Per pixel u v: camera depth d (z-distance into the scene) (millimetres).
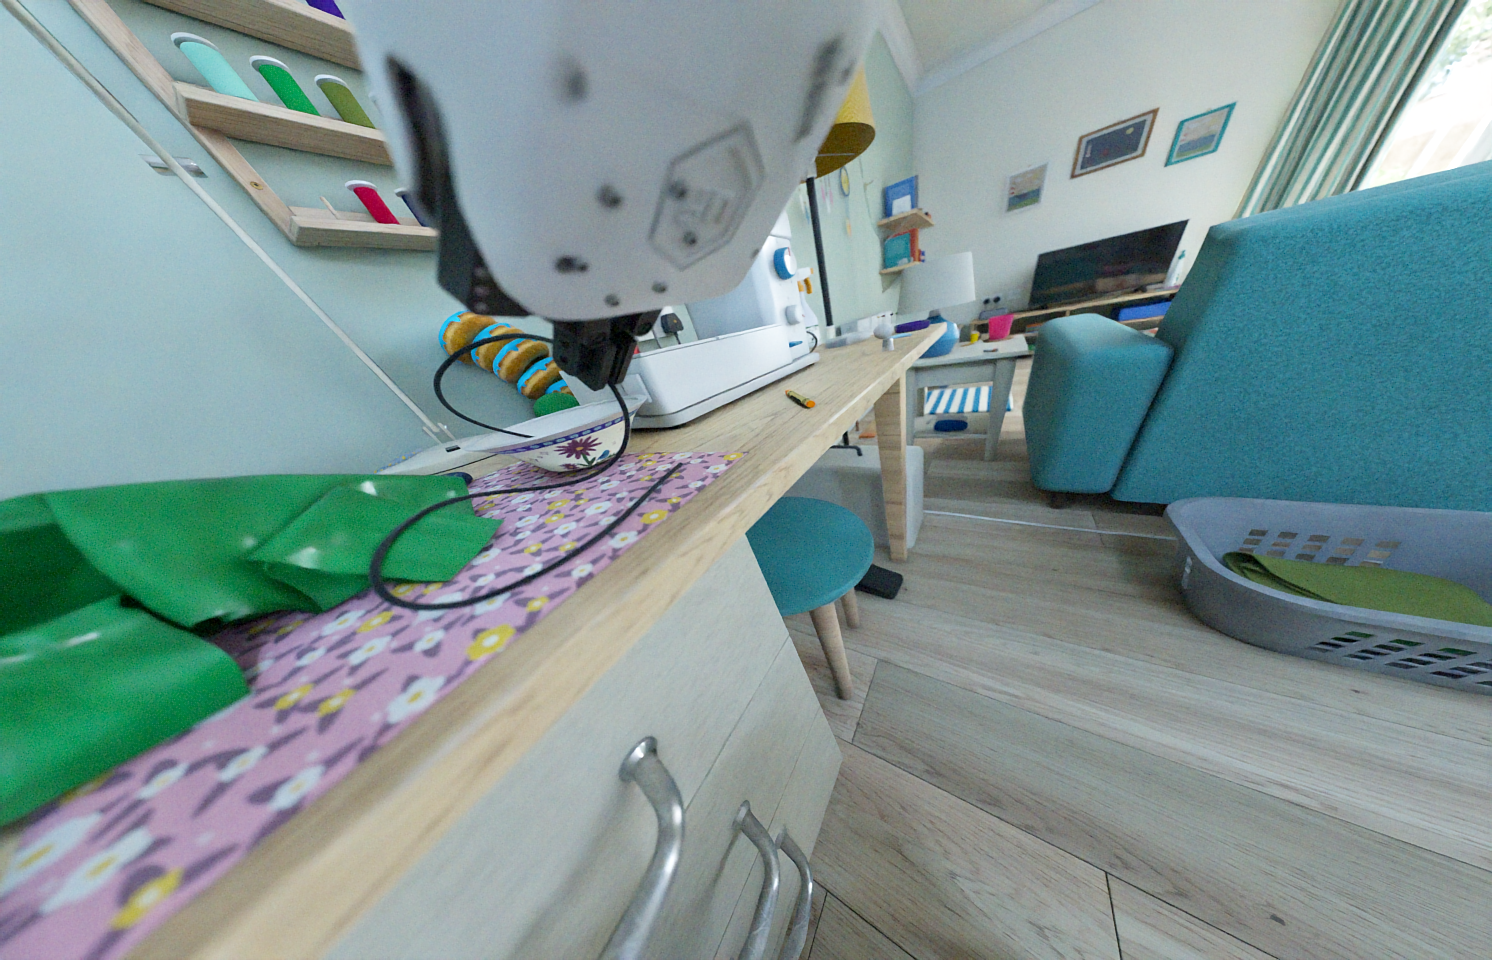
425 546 153
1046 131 2208
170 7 305
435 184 84
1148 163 2110
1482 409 535
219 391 352
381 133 382
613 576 124
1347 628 478
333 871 64
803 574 448
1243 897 371
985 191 2503
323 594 135
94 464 306
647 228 84
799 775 352
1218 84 1850
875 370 396
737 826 240
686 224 92
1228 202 2070
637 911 109
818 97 81
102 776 88
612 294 98
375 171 421
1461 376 524
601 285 92
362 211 416
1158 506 941
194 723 96
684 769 186
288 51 362
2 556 103
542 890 123
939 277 1053
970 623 734
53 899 64
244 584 117
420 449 405
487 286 93
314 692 100
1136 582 743
